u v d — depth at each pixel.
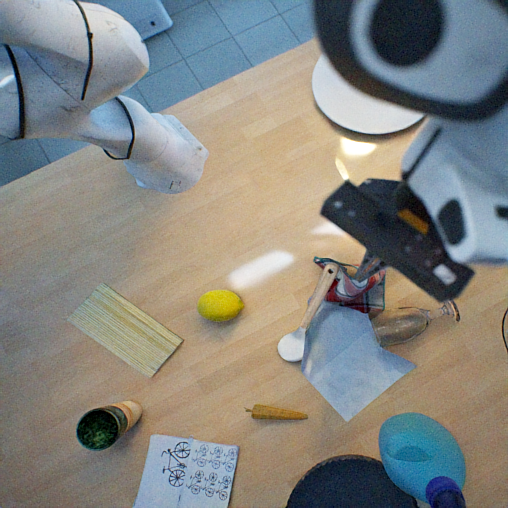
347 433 0.705
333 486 0.688
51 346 0.728
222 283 0.750
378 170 0.788
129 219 0.770
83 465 0.694
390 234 0.239
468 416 0.710
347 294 0.540
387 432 0.634
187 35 1.790
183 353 0.727
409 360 0.727
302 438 0.703
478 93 0.149
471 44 0.133
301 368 0.693
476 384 0.720
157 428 0.705
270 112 0.809
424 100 0.154
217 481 0.676
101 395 0.714
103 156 0.792
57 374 0.720
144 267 0.754
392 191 0.288
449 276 0.235
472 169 0.197
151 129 0.593
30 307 0.740
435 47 0.136
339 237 0.765
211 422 0.707
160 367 0.723
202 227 0.768
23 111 0.423
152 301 0.743
